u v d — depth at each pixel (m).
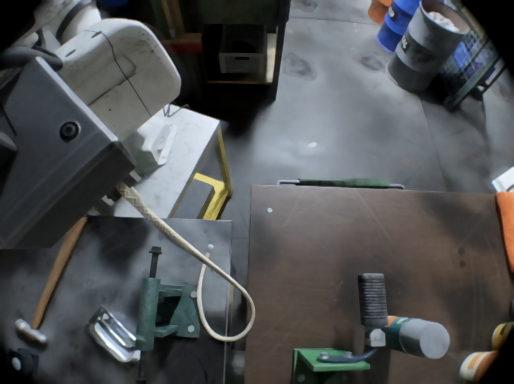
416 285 0.563
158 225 0.239
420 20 1.451
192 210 1.266
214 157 1.657
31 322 0.517
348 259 0.585
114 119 0.184
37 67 0.064
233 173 1.617
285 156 1.661
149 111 0.201
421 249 0.593
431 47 1.505
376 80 1.909
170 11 1.173
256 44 1.791
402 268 0.577
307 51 2.010
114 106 0.179
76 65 0.139
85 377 0.498
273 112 1.785
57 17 0.414
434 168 1.640
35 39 0.124
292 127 1.741
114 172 0.076
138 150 0.743
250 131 1.728
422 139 1.721
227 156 1.660
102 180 0.073
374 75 1.928
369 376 0.497
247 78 1.688
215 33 1.856
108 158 0.067
